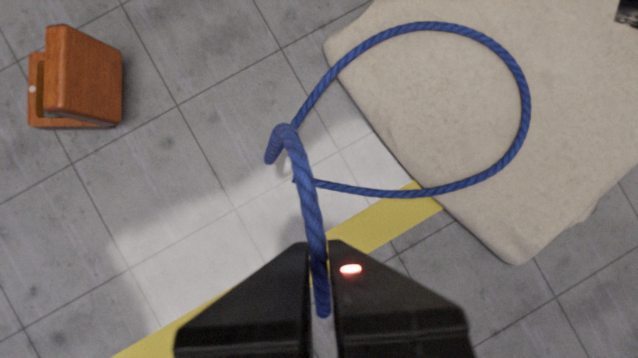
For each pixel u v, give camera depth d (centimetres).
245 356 8.4
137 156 37.5
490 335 37.8
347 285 10.9
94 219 37.2
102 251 37.1
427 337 8.5
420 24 36.5
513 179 36.7
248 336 8.5
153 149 37.6
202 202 37.5
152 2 38.1
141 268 37.1
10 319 36.6
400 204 38.0
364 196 38.0
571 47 38.3
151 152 37.6
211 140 37.8
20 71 37.5
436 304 9.0
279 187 37.8
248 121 38.0
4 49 37.6
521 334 37.9
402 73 37.1
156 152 37.6
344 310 9.1
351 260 13.6
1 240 36.9
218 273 37.3
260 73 38.2
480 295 37.9
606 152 37.7
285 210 37.7
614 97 37.8
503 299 38.0
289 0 38.5
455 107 37.5
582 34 38.4
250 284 11.7
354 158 38.1
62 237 37.0
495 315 37.9
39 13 37.8
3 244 36.8
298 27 38.5
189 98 37.9
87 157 37.4
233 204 37.6
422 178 37.3
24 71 37.5
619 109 37.9
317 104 38.2
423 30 37.4
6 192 37.0
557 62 38.2
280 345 8.4
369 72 36.5
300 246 16.6
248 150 37.9
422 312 8.7
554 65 38.1
